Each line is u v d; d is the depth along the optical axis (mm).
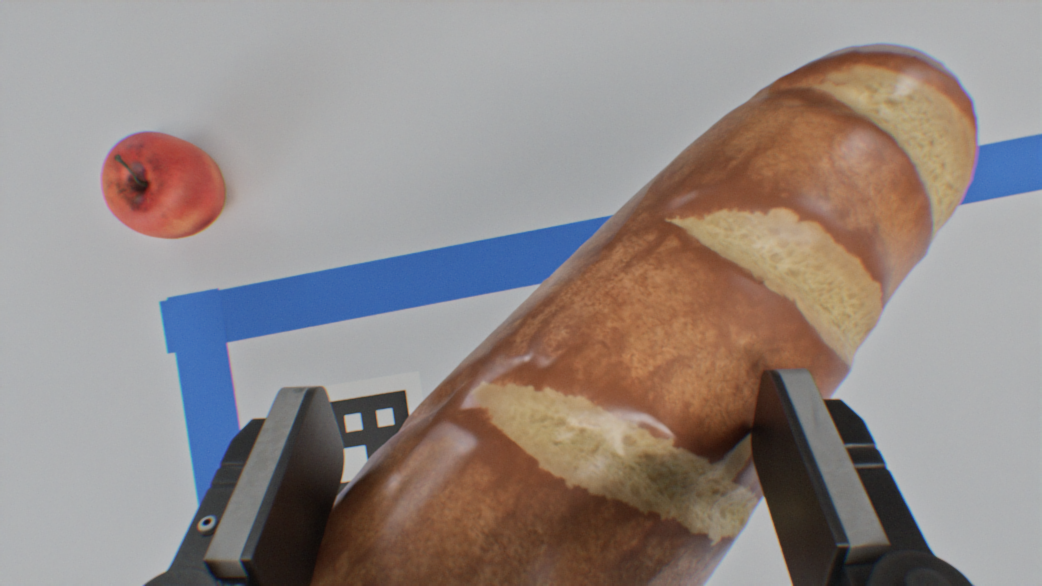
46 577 452
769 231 137
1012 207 432
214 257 455
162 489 450
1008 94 435
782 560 430
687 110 444
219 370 451
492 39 452
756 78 443
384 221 450
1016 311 430
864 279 142
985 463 427
